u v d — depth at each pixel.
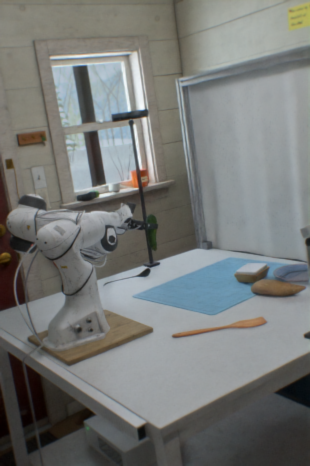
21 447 2.345
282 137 2.307
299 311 1.807
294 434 2.266
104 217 2.312
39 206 2.013
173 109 3.425
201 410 1.311
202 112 2.683
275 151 2.353
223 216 2.703
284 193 2.366
